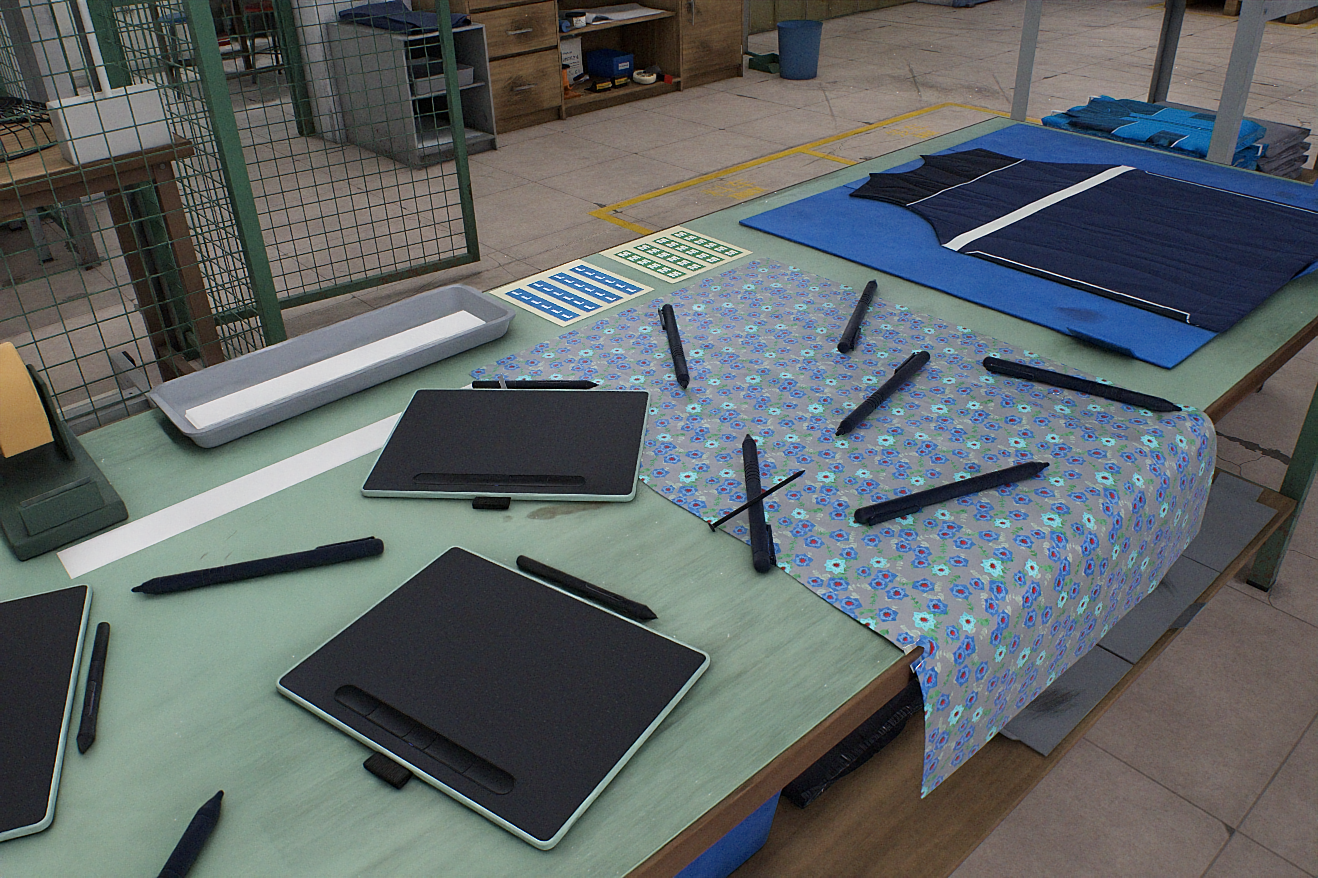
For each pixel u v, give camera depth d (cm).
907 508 89.8
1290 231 145.0
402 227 382.5
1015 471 93.7
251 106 564.4
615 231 370.8
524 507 93.9
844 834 125.0
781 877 120.2
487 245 363.0
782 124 490.2
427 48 479.0
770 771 67.3
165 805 66.0
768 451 100.5
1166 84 248.5
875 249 144.0
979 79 562.1
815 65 569.4
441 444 102.0
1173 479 98.1
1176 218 150.7
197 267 218.4
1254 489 181.0
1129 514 93.2
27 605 82.4
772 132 478.4
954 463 97.4
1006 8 763.7
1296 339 118.3
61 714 71.9
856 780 132.0
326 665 75.7
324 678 74.5
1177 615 155.4
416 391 111.6
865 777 132.3
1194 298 126.3
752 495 91.7
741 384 112.3
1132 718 167.1
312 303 324.5
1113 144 185.7
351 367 116.6
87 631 80.9
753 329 124.1
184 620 81.8
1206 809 151.0
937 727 78.9
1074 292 129.7
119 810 65.7
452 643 77.3
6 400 91.2
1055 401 106.6
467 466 98.4
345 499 95.9
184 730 71.6
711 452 100.7
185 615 82.3
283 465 101.3
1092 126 203.1
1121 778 156.8
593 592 81.9
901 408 106.7
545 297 134.3
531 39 479.3
